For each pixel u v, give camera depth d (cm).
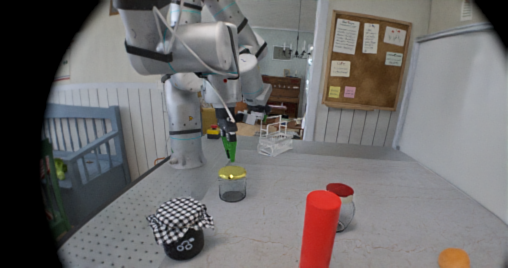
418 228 59.4
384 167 105.9
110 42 136.4
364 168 102.3
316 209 31.8
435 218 64.8
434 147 107.2
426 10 130.6
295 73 563.7
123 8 31.7
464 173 86.1
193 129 83.5
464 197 80.2
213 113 365.8
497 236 55.9
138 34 36.3
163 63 41.7
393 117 157.8
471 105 83.3
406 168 107.3
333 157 114.1
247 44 83.2
